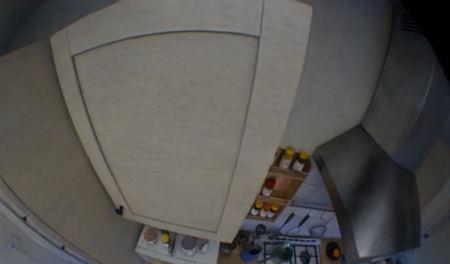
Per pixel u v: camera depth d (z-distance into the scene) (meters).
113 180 0.460
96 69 0.221
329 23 0.222
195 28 0.156
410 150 0.187
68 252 0.884
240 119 0.254
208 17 0.141
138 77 0.230
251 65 0.186
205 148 0.315
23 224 0.507
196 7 0.132
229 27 0.147
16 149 0.179
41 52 0.156
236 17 0.134
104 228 0.547
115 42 0.182
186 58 0.197
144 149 0.350
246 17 0.131
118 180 0.467
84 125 0.319
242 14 0.129
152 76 0.226
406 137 0.178
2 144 0.141
